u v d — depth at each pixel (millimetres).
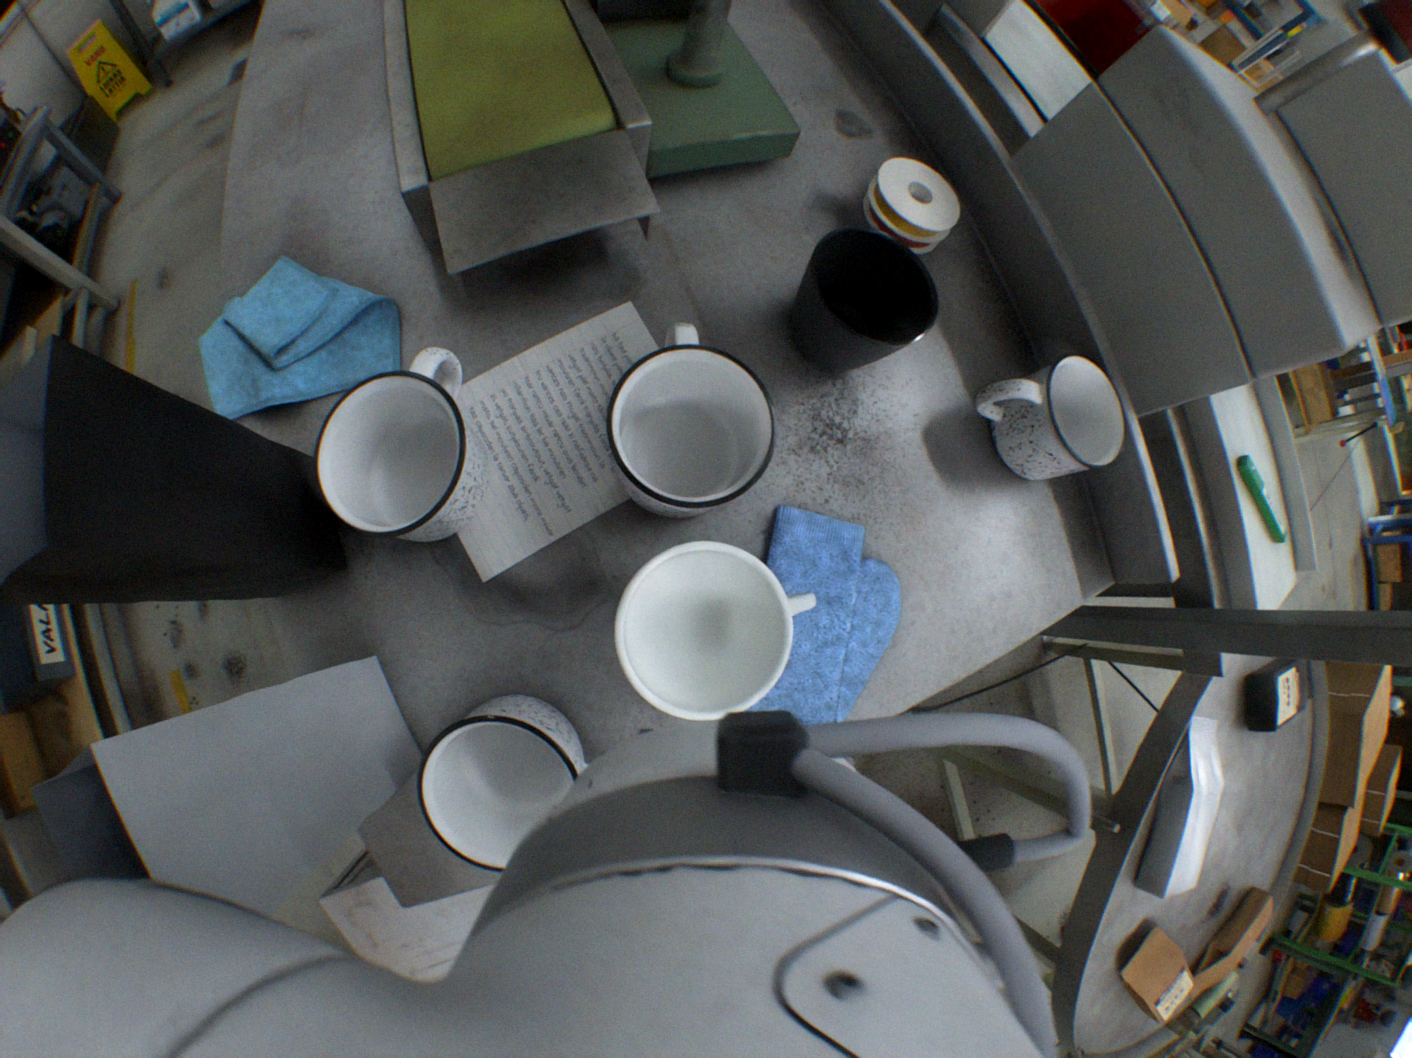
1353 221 233
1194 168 255
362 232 319
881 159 412
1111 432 364
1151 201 311
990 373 420
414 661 322
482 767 323
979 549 409
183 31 641
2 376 523
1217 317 306
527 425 343
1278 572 493
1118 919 579
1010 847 97
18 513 86
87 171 587
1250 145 197
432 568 327
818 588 366
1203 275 301
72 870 69
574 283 353
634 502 356
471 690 329
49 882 493
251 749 158
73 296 666
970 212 427
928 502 400
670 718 355
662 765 102
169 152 876
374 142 319
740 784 67
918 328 319
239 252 293
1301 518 487
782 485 377
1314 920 1632
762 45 396
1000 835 100
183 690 932
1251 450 486
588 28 281
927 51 355
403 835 313
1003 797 1372
